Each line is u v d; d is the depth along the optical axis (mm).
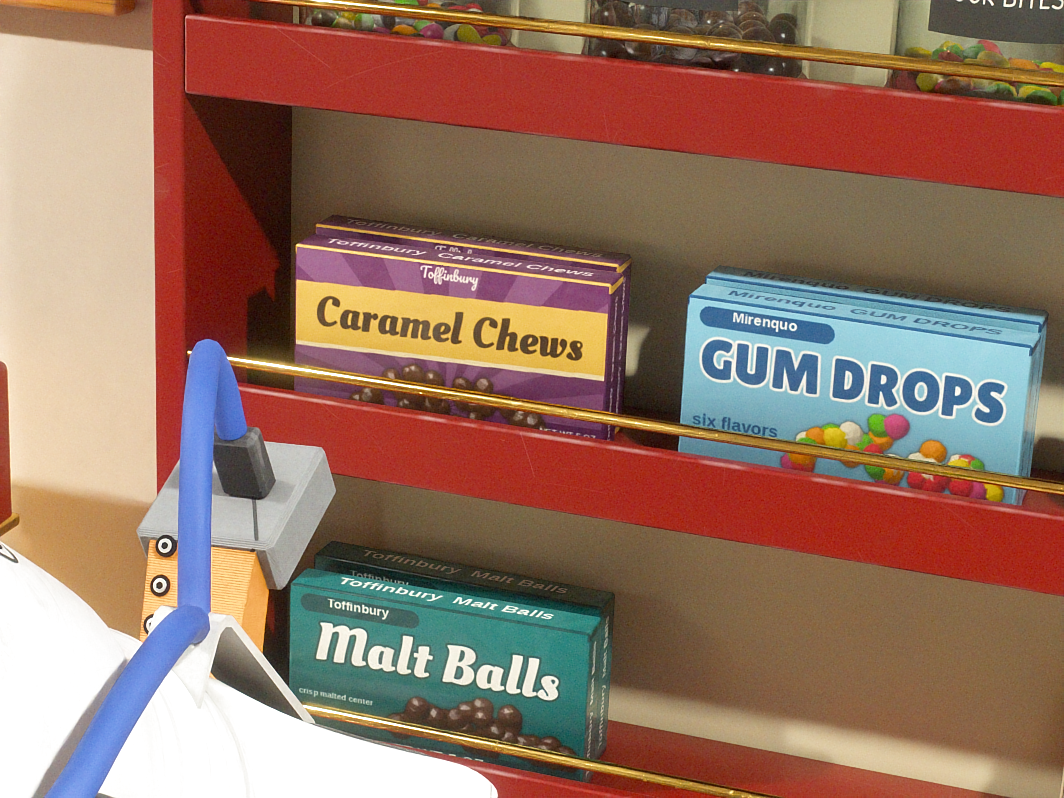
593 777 1182
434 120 1050
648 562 1209
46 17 1242
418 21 1076
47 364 1304
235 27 1068
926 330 1034
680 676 1222
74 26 1238
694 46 1003
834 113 990
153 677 429
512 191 1174
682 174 1143
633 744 1217
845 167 995
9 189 1280
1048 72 960
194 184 1110
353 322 1122
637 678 1231
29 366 1309
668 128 1015
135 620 1335
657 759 1202
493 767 1141
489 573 1196
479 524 1235
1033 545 1017
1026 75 961
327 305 1124
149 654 434
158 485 1152
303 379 1139
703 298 1066
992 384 1029
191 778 488
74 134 1257
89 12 1207
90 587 1338
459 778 513
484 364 1109
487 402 1082
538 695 1152
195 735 495
